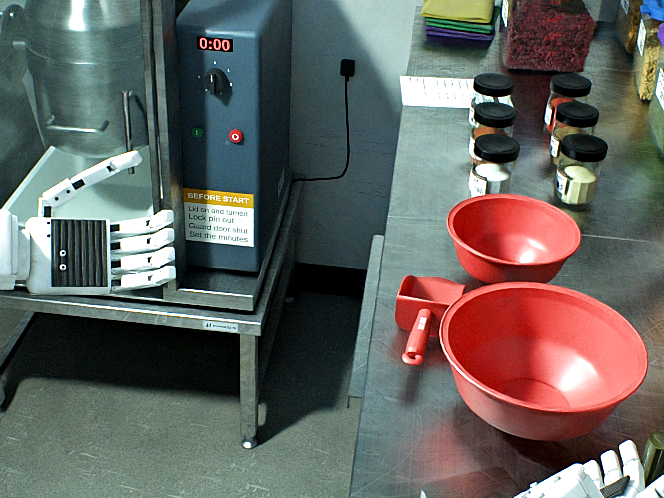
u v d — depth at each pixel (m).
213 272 2.171
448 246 1.486
